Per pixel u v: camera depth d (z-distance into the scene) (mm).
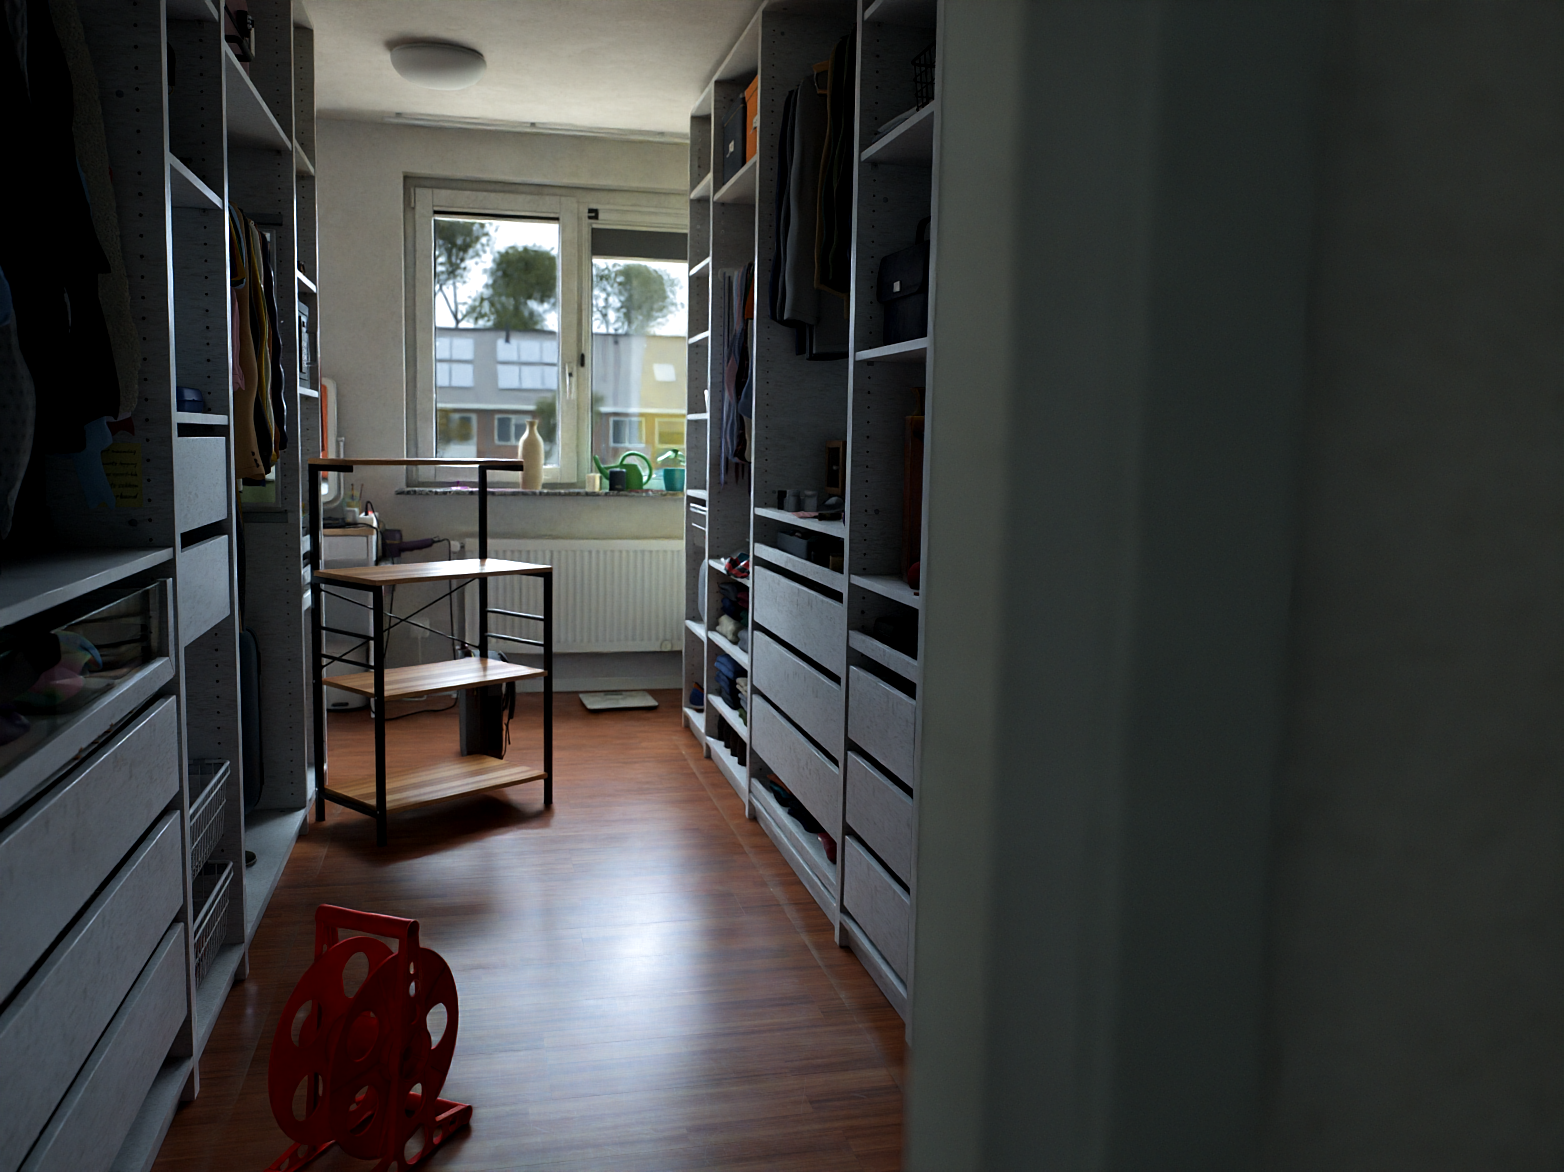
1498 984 393
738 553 4337
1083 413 354
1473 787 383
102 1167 1636
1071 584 362
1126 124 332
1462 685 378
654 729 5003
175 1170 1952
